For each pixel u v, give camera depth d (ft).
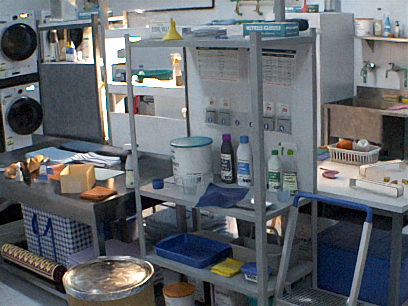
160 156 12.353
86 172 11.701
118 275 9.257
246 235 11.079
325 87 18.553
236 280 10.216
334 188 10.571
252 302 10.679
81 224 13.012
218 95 10.971
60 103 14.379
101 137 13.718
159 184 10.748
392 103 18.690
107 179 11.877
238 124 10.803
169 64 24.714
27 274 12.987
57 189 11.371
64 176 11.002
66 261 13.195
